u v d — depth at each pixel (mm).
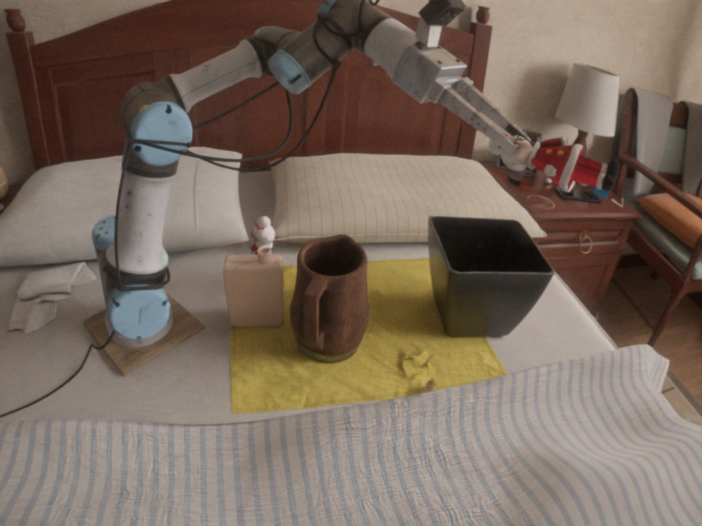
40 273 851
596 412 674
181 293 874
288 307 865
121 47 1087
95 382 660
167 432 582
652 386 700
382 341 807
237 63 591
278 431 615
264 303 781
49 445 483
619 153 1575
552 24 1355
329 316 692
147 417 622
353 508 529
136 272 550
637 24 1390
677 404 1348
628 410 662
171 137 485
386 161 1220
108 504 447
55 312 773
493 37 1357
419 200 1061
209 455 577
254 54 591
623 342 1641
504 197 1132
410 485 566
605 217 1327
